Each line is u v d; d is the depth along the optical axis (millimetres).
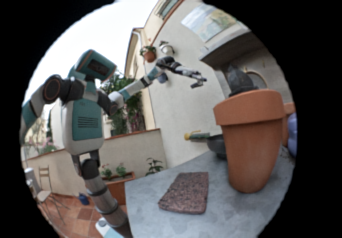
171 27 419
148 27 1240
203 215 56
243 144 54
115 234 275
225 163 153
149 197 115
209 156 228
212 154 236
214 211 55
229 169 87
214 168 153
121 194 940
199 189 98
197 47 385
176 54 640
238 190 60
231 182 79
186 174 153
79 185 859
